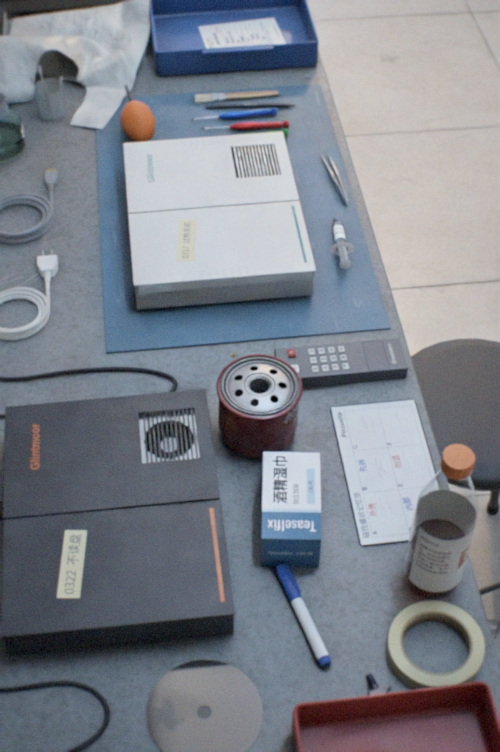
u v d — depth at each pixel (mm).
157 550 1226
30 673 1187
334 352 1470
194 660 1199
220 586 1196
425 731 1140
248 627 1226
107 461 1308
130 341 1508
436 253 2754
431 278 2694
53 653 1204
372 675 1180
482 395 1780
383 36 3416
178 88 1909
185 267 1523
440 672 1189
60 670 1190
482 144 3051
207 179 1650
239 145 1705
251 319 1536
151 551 1226
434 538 1159
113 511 1261
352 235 1651
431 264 2727
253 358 1374
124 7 2056
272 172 1698
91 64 1948
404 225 2823
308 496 1275
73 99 1889
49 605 1180
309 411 1431
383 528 1310
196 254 1541
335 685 1179
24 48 1885
